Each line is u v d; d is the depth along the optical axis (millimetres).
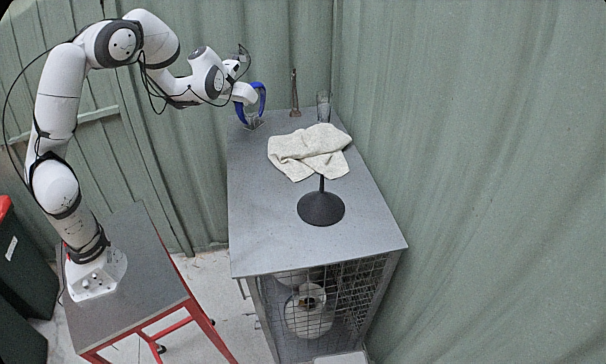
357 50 1111
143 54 577
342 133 1133
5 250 1089
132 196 1551
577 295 292
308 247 804
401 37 730
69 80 436
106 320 609
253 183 988
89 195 1478
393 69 812
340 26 1167
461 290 619
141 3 928
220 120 1415
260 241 817
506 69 401
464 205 608
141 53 602
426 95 673
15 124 1028
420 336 836
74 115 485
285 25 1150
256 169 1041
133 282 704
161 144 1398
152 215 1687
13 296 1160
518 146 413
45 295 1436
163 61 657
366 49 971
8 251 1118
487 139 496
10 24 701
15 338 967
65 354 1298
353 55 1136
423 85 677
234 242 813
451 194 637
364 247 803
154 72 704
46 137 441
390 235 832
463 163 577
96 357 588
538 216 383
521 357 400
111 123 1243
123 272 717
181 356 1454
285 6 1092
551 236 374
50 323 1434
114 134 1286
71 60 425
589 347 261
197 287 1808
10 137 1069
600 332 241
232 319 1660
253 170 1037
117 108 1180
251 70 1280
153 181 1498
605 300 237
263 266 758
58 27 846
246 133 1209
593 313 255
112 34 445
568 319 304
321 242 817
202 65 831
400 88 829
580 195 310
